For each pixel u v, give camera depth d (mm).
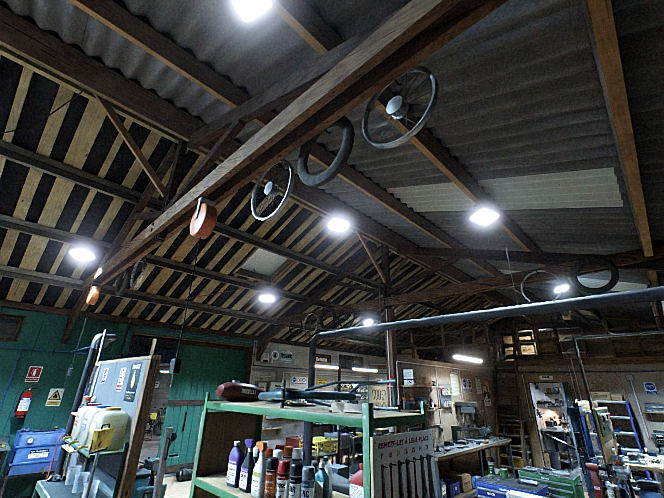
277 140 2135
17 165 4102
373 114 2965
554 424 9320
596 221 3830
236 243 6169
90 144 4111
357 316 9911
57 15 2813
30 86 3542
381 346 10886
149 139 4258
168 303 6748
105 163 4341
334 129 3434
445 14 1436
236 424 2493
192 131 3916
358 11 1995
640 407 6992
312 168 4567
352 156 3931
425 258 7544
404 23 1476
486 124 2639
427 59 2206
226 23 2339
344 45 1907
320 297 7877
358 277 8054
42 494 3139
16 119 3698
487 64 2116
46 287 5693
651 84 1919
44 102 3681
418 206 4865
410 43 1610
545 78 2055
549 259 4645
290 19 1932
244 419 2548
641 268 3932
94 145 4174
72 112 3828
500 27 1833
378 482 1310
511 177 3411
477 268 8048
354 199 5367
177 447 7226
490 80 2248
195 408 7701
